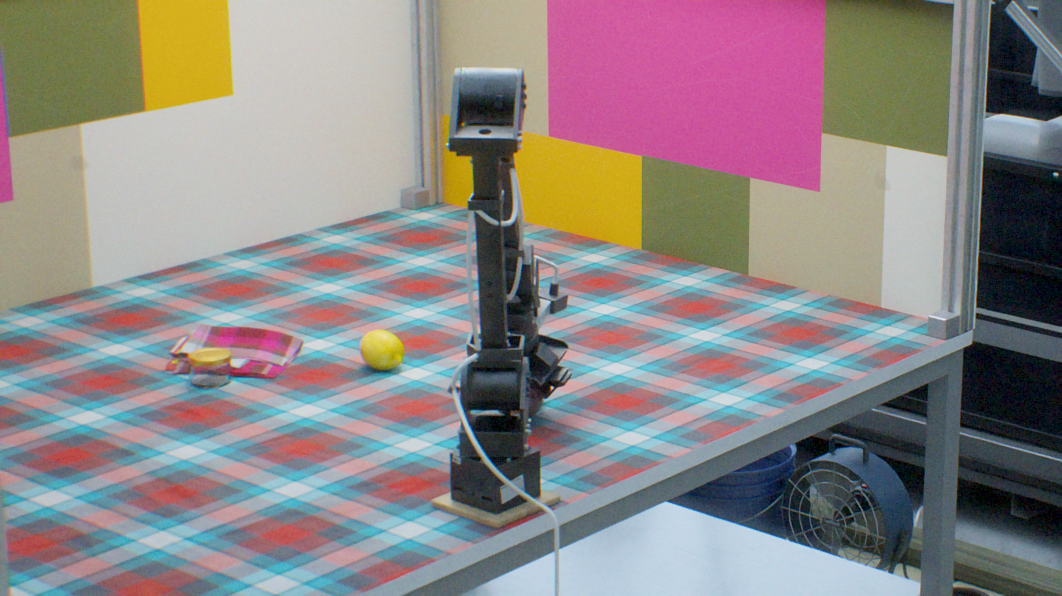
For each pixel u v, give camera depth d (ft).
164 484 10.257
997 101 23.529
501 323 9.815
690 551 13.519
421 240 14.032
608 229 14.065
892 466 18.410
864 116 12.709
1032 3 24.441
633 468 10.531
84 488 10.201
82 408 11.153
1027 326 17.252
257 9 13.532
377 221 14.417
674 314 12.732
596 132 13.946
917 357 12.187
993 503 18.296
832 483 14.594
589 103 13.927
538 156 14.285
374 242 13.969
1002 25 23.293
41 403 11.210
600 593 12.943
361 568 9.434
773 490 15.056
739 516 14.995
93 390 11.395
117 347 12.019
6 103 12.333
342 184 14.321
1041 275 17.076
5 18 12.232
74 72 12.627
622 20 13.619
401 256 13.698
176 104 13.203
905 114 12.539
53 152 12.620
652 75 13.574
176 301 12.780
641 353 12.084
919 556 15.177
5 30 12.245
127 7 12.816
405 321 12.520
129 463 10.488
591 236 14.165
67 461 10.501
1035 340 17.234
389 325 12.449
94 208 12.900
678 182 13.638
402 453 10.658
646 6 13.483
